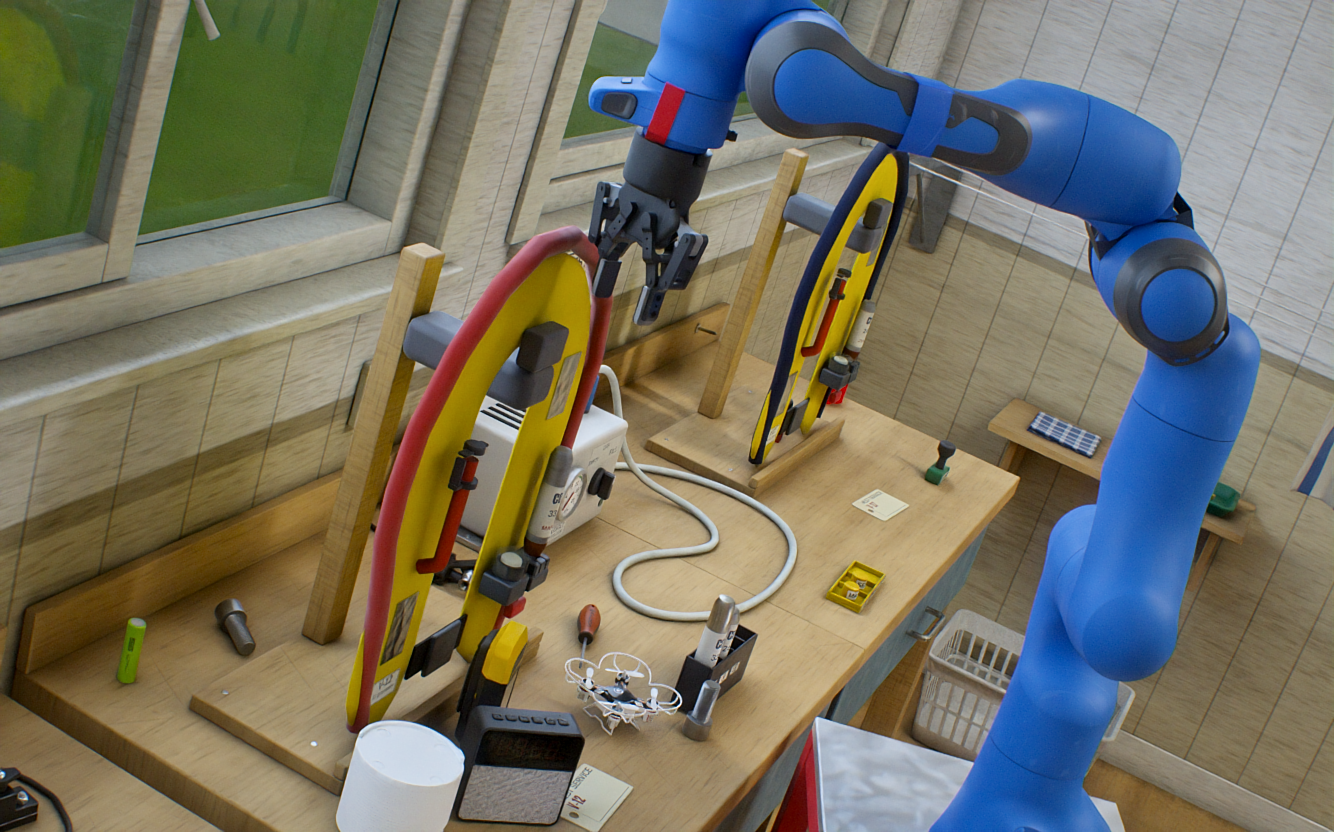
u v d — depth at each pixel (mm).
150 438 1835
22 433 1634
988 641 4406
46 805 1594
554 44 2304
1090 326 4148
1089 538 1788
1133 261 1655
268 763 1765
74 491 1748
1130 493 1765
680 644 2263
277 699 1839
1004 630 4313
